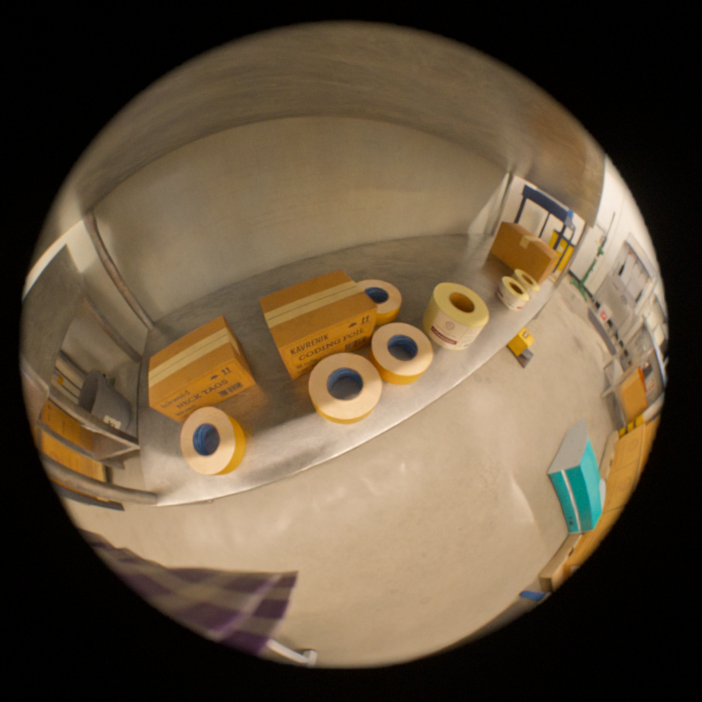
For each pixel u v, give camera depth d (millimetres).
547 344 901
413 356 481
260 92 104
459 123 208
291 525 467
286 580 57
